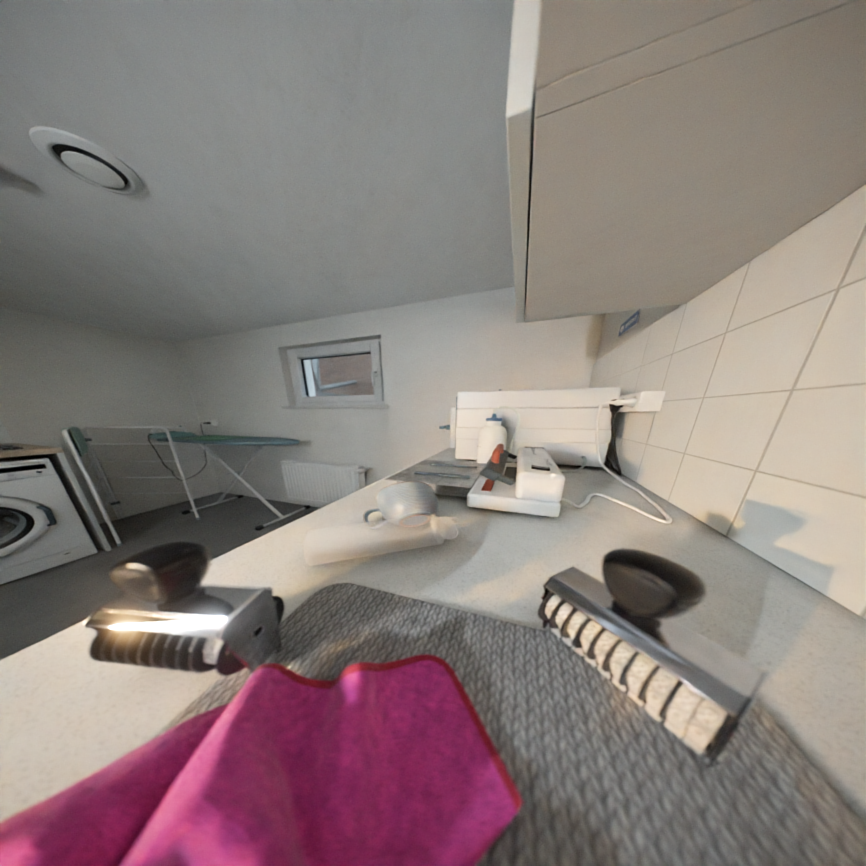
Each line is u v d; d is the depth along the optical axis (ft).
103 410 5.628
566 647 0.596
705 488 1.292
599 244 1.054
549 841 0.326
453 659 0.567
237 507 6.738
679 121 0.610
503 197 2.212
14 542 3.642
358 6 1.173
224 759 0.326
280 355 5.649
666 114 0.595
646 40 0.477
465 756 0.399
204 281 3.594
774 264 1.055
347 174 1.995
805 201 0.842
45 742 0.431
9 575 3.706
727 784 0.375
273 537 1.145
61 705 0.486
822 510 0.799
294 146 1.785
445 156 1.858
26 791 0.375
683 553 1.005
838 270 0.828
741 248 1.082
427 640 0.615
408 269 3.311
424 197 2.209
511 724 0.448
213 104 1.542
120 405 5.859
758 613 0.703
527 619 0.685
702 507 1.298
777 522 0.928
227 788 0.298
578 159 0.700
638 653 0.435
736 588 0.804
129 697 0.499
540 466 1.377
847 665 0.558
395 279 3.556
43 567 3.973
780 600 0.752
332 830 0.306
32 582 3.746
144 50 1.312
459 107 1.561
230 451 7.269
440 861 0.298
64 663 0.568
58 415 5.087
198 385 6.855
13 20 1.211
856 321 0.768
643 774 0.386
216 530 5.407
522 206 0.863
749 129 0.628
